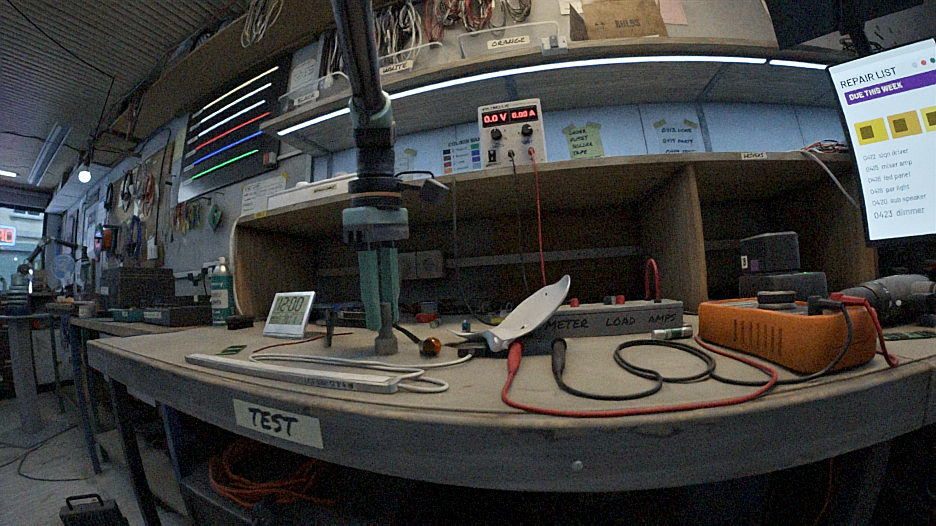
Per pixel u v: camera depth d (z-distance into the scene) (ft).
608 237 2.844
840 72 1.068
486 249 3.179
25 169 5.427
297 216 2.523
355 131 1.128
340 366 1.068
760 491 2.258
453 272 3.260
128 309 2.492
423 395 0.762
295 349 1.377
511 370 0.860
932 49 0.546
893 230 0.944
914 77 0.689
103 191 6.294
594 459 0.535
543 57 2.174
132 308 2.449
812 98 2.079
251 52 3.918
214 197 4.403
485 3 2.988
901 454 0.707
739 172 1.721
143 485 1.342
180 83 4.085
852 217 1.394
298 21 3.543
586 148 2.919
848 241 1.453
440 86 2.484
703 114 2.586
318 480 1.589
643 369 0.755
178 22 3.491
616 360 0.907
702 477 0.472
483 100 2.816
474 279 3.200
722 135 2.541
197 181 4.526
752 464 0.444
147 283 3.653
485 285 3.169
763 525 1.594
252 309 2.694
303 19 3.528
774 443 0.433
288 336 1.684
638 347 1.066
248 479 1.492
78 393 2.819
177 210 4.376
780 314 0.604
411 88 2.507
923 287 0.521
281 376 0.864
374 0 3.428
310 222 2.800
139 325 2.190
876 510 0.838
